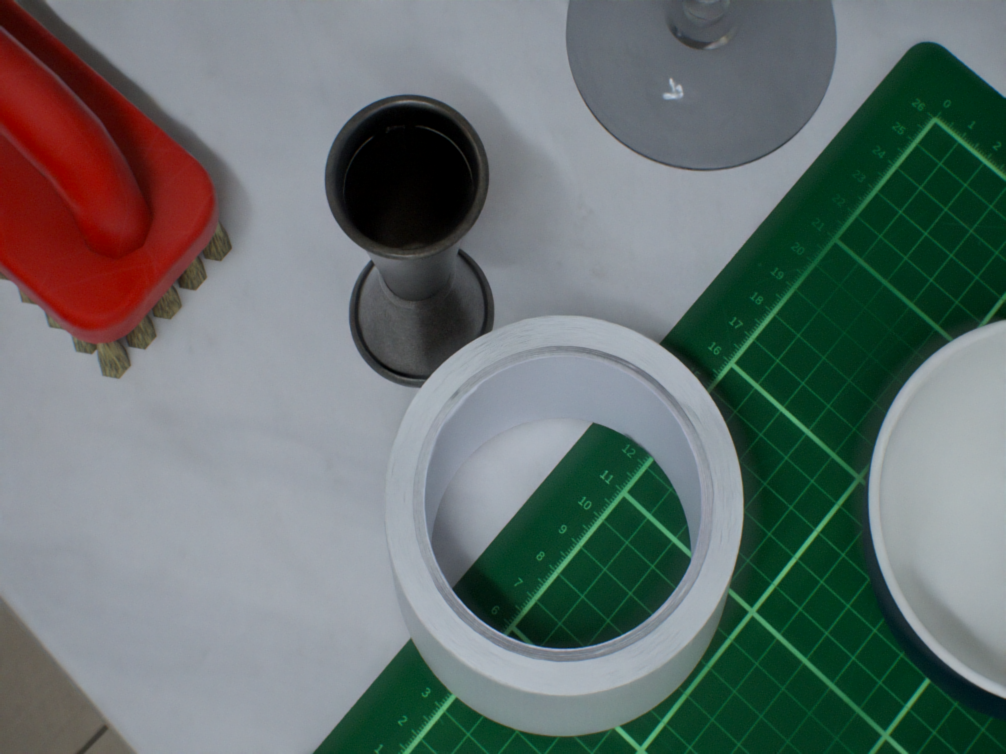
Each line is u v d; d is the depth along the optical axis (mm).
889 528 667
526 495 706
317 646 691
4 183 699
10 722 1581
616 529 699
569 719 660
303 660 690
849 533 698
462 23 758
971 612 683
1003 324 644
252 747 682
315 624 693
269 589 697
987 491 693
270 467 709
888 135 741
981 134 740
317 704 686
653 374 666
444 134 654
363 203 668
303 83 751
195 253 701
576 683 637
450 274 693
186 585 698
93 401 717
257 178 740
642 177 740
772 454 706
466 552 700
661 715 681
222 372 719
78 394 717
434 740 679
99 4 761
